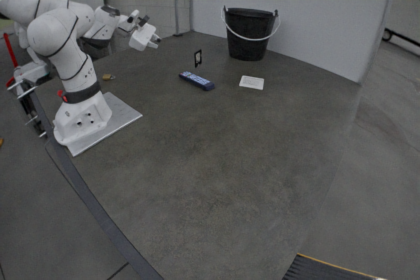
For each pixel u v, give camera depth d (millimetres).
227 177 512
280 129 657
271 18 921
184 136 622
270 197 468
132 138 612
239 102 770
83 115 579
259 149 587
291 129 658
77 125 573
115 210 431
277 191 480
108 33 697
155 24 1924
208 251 374
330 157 565
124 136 618
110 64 1074
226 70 991
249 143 605
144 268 344
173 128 650
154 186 486
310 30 1030
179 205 450
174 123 669
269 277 333
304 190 481
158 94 807
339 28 911
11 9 342
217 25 1441
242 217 431
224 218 429
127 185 484
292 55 1196
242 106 751
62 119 550
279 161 553
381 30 745
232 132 640
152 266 346
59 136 583
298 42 1122
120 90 837
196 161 550
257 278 332
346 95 867
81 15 454
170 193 473
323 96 841
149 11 1872
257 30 952
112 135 620
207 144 599
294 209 442
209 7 1390
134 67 1024
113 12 656
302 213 434
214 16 1410
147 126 655
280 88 870
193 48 1249
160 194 470
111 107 720
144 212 433
